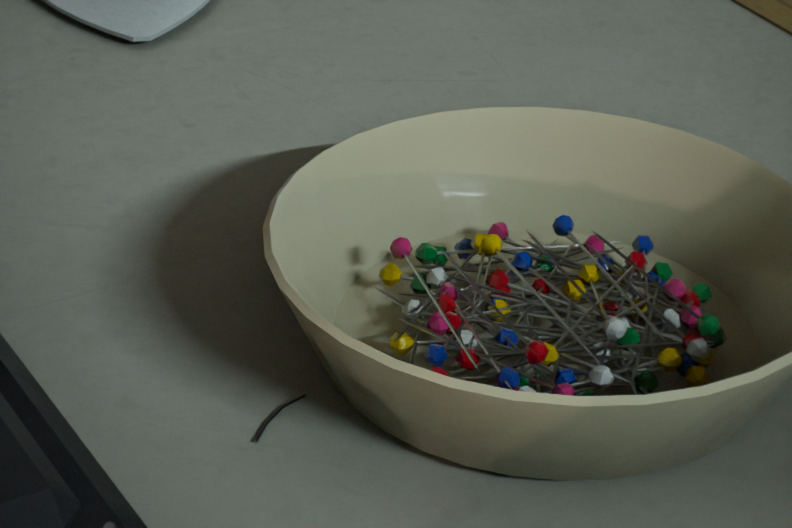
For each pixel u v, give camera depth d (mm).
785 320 300
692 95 397
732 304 316
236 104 386
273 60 406
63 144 367
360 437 285
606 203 335
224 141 371
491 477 277
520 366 298
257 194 352
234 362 302
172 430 285
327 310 306
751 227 317
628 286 309
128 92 389
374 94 392
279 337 309
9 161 360
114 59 403
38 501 222
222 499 271
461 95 393
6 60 401
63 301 317
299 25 423
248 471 277
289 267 293
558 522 269
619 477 275
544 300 298
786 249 309
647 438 266
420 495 273
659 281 311
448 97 392
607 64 409
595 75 404
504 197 336
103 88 390
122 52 407
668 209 330
